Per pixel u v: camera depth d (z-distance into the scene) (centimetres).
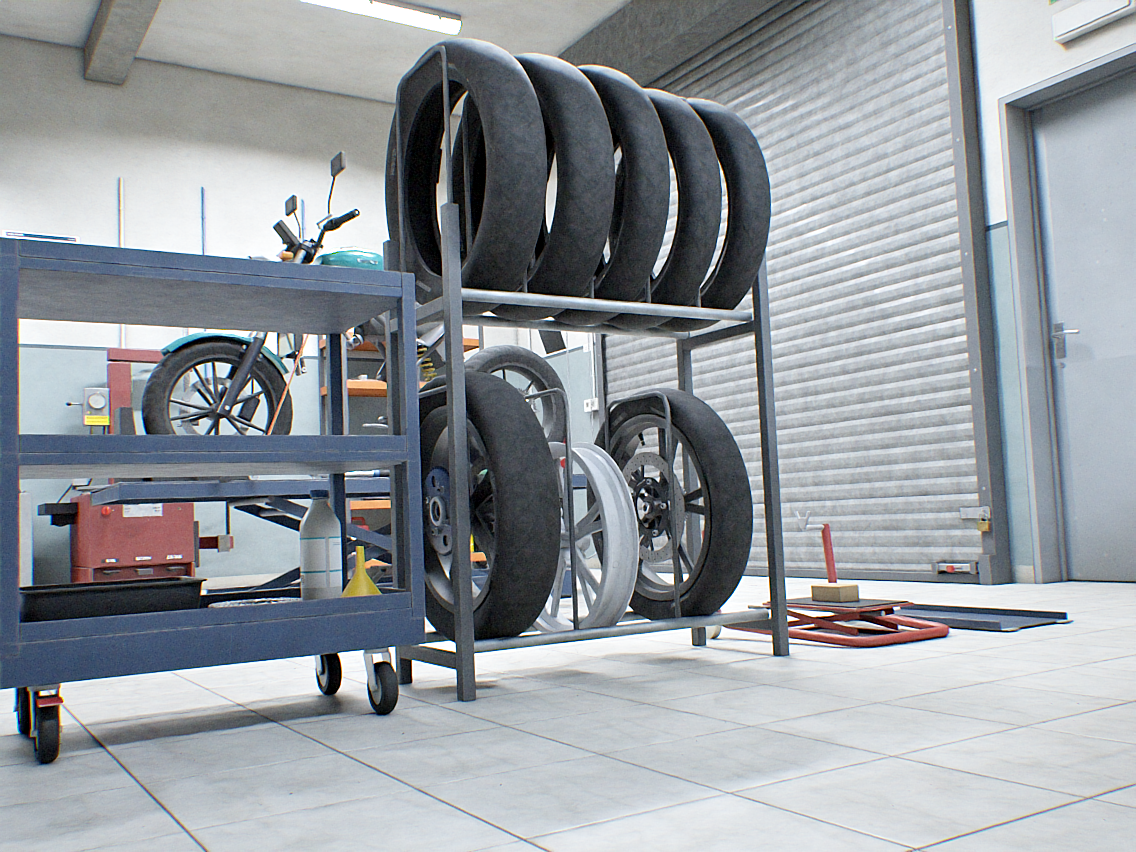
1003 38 453.7
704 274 253.1
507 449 212.9
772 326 564.8
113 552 569.2
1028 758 147.4
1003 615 319.2
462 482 218.1
